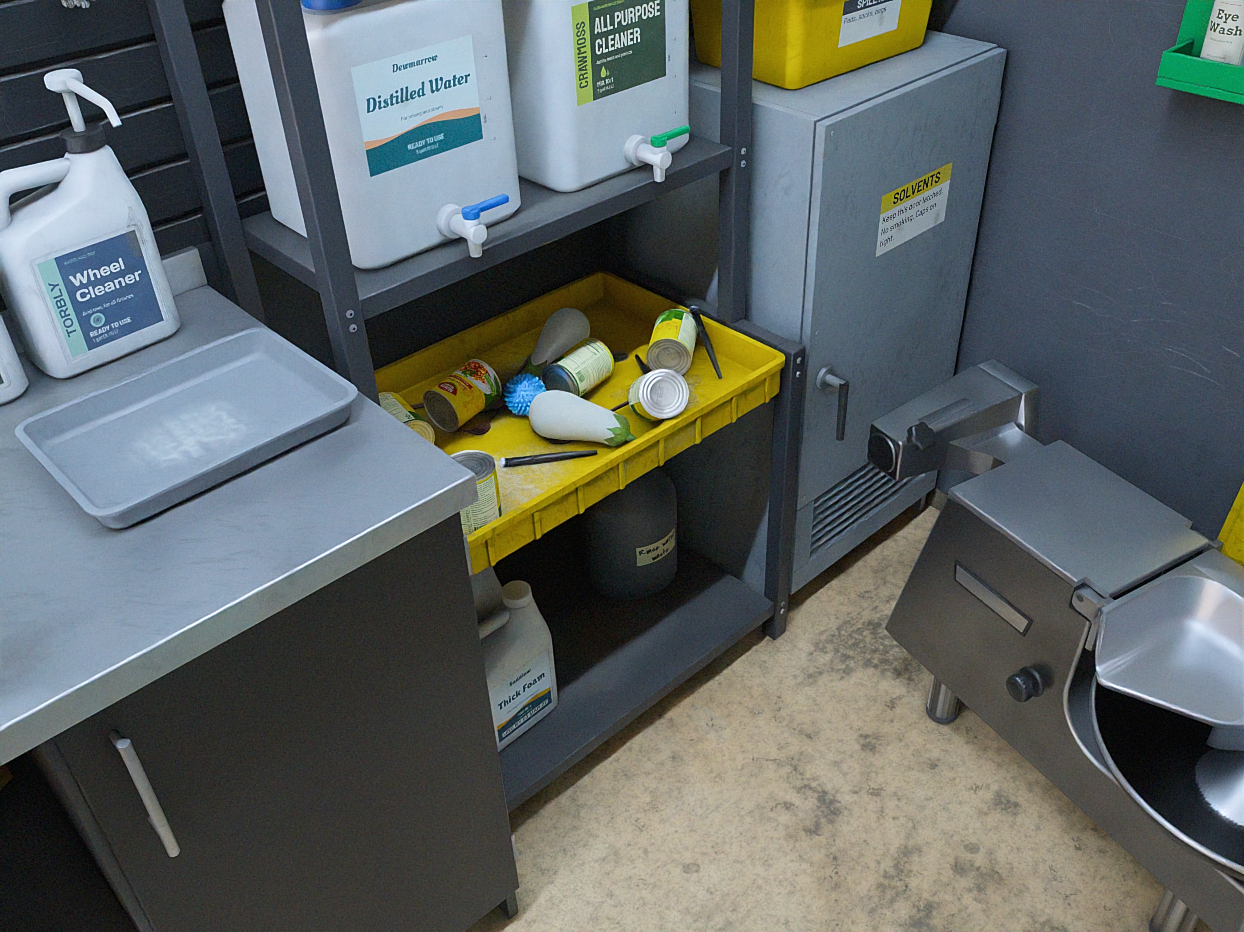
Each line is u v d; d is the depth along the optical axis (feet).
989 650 5.932
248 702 3.801
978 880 5.830
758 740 6.614
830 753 6.519
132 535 3.693
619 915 5.746
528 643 5.998
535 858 6.032
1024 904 5.712
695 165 5.496
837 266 5.991
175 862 3.882
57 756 3.444
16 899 4.200
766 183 5.839
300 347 5.681
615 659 6.729
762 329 6.179
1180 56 5.357
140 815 3.685
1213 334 6.149
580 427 5.573
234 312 4.907
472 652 4.515
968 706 6.225
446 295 6.189
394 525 3.736
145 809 3.689
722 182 5.795
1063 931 5.587
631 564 6.945
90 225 4.299
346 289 4.389
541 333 6.177
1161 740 5.210
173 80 4.606
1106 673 5.088
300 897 4.425
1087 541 5.465
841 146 5.560
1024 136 6.472
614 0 4.882
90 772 3.474
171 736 3.634
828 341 6.250
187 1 4.600
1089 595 5.222
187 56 4.564
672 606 7.076
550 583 7.292
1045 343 6.969
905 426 6.173
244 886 4.175
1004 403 6.289
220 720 3.749
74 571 3.558
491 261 4.859
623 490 6.792
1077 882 5.800
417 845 4.814
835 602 7.520
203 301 5.001
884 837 6.056
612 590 7.101
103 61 4.477
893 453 6.121
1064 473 5.903
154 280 4.569
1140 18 5.717
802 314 6.075
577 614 7.050
